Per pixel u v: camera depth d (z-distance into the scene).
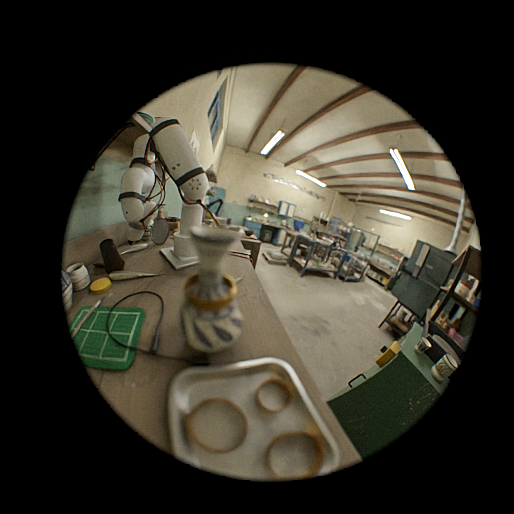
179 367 0.127
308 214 5.300
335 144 1.811
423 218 2.655
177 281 0.293
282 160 3.667
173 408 0.069
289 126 1.746
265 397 0.126
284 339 0.234
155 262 0.332
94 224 0.177
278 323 0.271
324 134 1.703
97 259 0.210
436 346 0.228
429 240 2.611
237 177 3.699
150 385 0.085
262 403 0.117
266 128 1.955
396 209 3.547
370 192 3.530
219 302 0.129
